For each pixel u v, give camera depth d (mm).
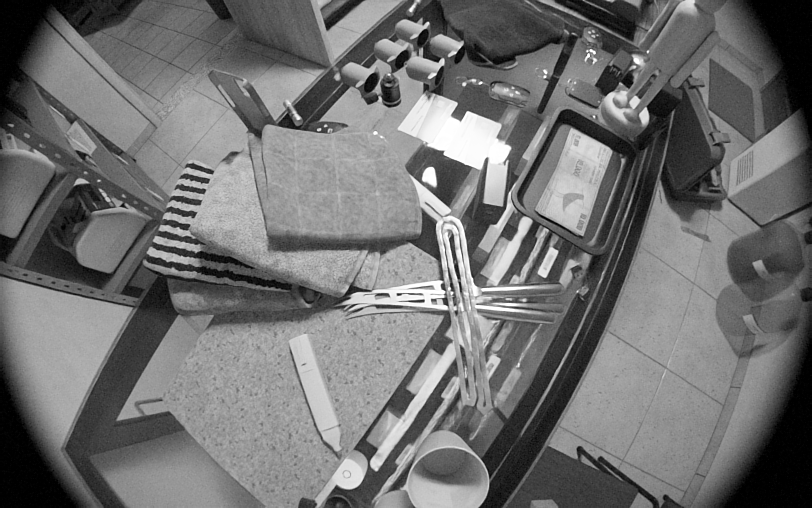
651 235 1310
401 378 331
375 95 420
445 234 366
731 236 1268
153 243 325
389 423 777
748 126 1477
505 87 441
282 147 352
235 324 361
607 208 379
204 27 2081
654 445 1010
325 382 334
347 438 313
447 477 287
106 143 1450
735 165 1325
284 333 355
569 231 374
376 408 322
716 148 956
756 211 1218
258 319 362
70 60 1039
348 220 347
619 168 398
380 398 326
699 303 1184
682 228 1301
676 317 1178
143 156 1677
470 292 340
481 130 430
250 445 313
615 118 404
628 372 1129
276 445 313
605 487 642
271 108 1690
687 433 1002
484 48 436
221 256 326
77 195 809
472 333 326
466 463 288
